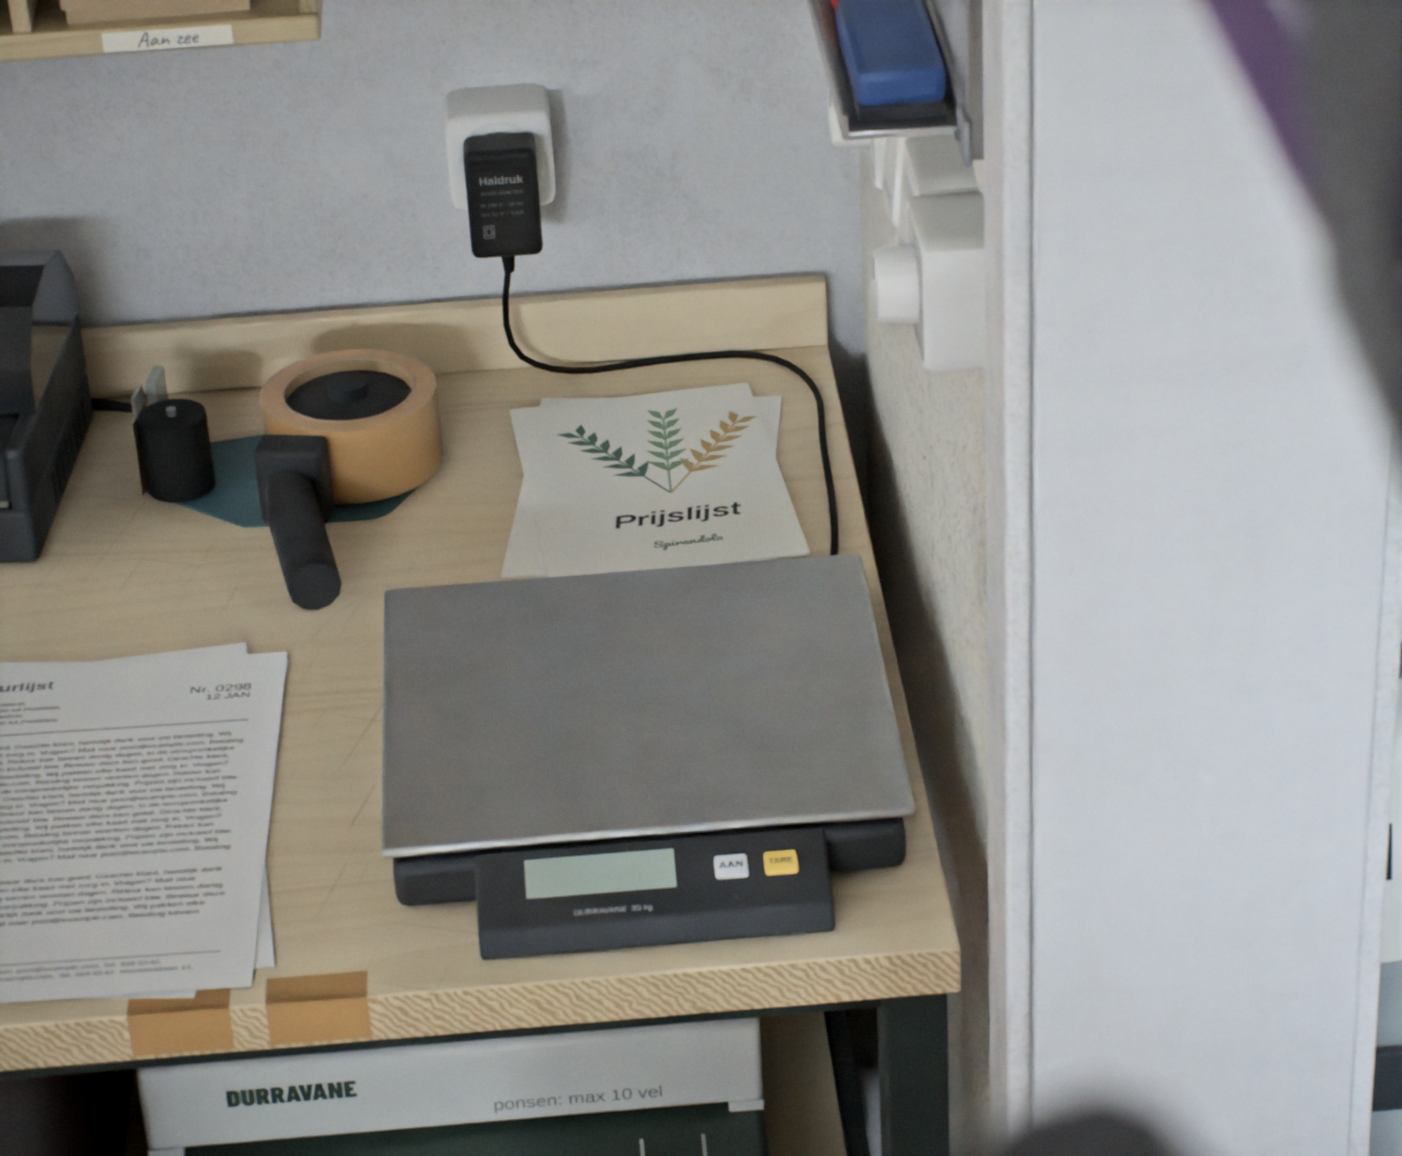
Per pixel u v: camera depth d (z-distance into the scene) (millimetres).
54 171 2137
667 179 2172
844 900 1712
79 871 1756
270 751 1841
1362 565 1503
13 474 1982
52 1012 1662
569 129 2150
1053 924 1587
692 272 2206
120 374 2183
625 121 2150
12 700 1894
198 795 1809
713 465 2080
